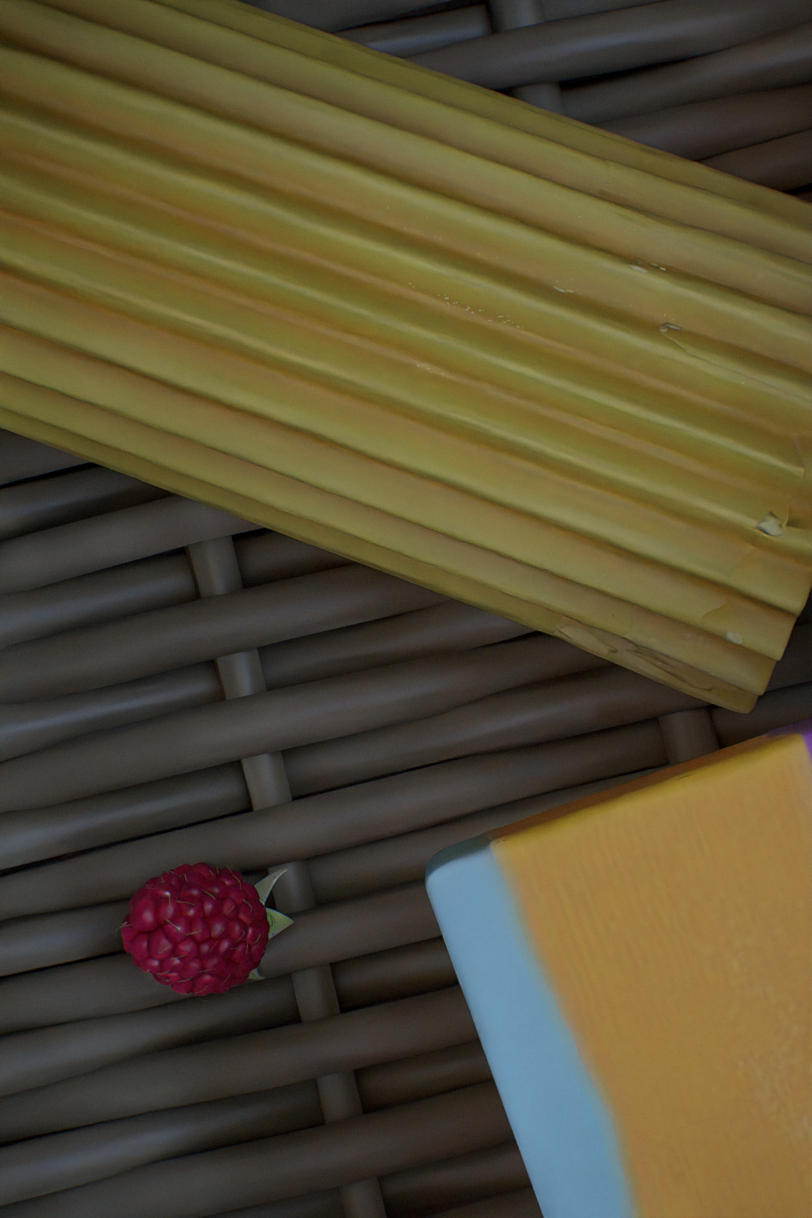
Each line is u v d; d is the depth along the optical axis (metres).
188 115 0.438
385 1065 0.512
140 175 0.437
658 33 0.508
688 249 0.441
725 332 0.438
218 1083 0.502
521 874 0.395
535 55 0.504
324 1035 0.500
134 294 0.438
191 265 0.438
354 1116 0.507
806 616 0.512
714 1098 0.394
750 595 0.440
